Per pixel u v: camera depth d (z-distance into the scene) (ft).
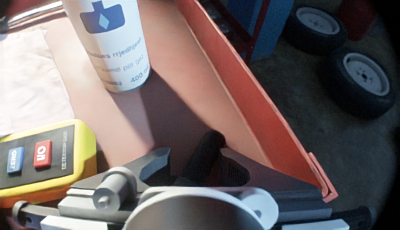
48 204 0.500
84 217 0.251
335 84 3.790
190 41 0.893
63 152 0.478
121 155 0.590
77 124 0.528
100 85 0.739
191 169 0.496
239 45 2.599
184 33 0.925
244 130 0.647
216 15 3.087
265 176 0.343
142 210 0.186
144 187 0.302
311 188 0.288
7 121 0.543
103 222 0.247
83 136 0.516
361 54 4.096
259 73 4.351
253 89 0.561
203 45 0.849
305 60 4.660
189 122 0.659
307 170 0.427
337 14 5.315
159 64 0.806
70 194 0.276
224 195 0.196
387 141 3.460
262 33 3.890
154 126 0.647
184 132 0.638
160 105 0.694
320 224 0.234
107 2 0.436
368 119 3.750
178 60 0.822
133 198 0.274
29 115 0.624
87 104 0.690
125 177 0.271
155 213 0.166
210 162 0.518
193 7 0.825
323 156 3.296
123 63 0.605
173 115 0.672
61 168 0.455
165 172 0.475
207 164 0.507
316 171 0.406
